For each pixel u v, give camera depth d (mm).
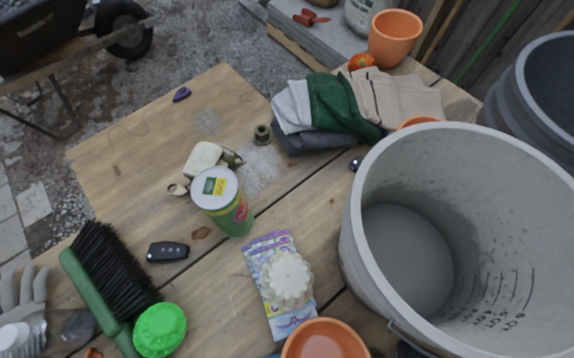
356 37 1596
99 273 437
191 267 485
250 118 1646
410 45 623
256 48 1961
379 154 306
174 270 483
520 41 1262
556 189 288
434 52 1631
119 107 1744
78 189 1478
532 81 455
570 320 241
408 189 457
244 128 627
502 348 241
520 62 360
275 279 377
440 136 331
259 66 1866
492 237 379
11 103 1802
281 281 376
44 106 1776
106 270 434
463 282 423
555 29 987
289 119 568
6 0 1211
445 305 426
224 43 2007
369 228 497
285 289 371
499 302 333
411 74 674
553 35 382
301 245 494
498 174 338
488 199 369
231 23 2118
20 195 1473
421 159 377
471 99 637
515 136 353
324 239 497
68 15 1311
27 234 1369
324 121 540
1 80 1925
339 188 544
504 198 347
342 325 346
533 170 301
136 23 1784
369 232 493
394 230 493
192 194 358
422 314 428
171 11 2232
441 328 348
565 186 279
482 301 361
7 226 1389
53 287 479
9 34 1161
